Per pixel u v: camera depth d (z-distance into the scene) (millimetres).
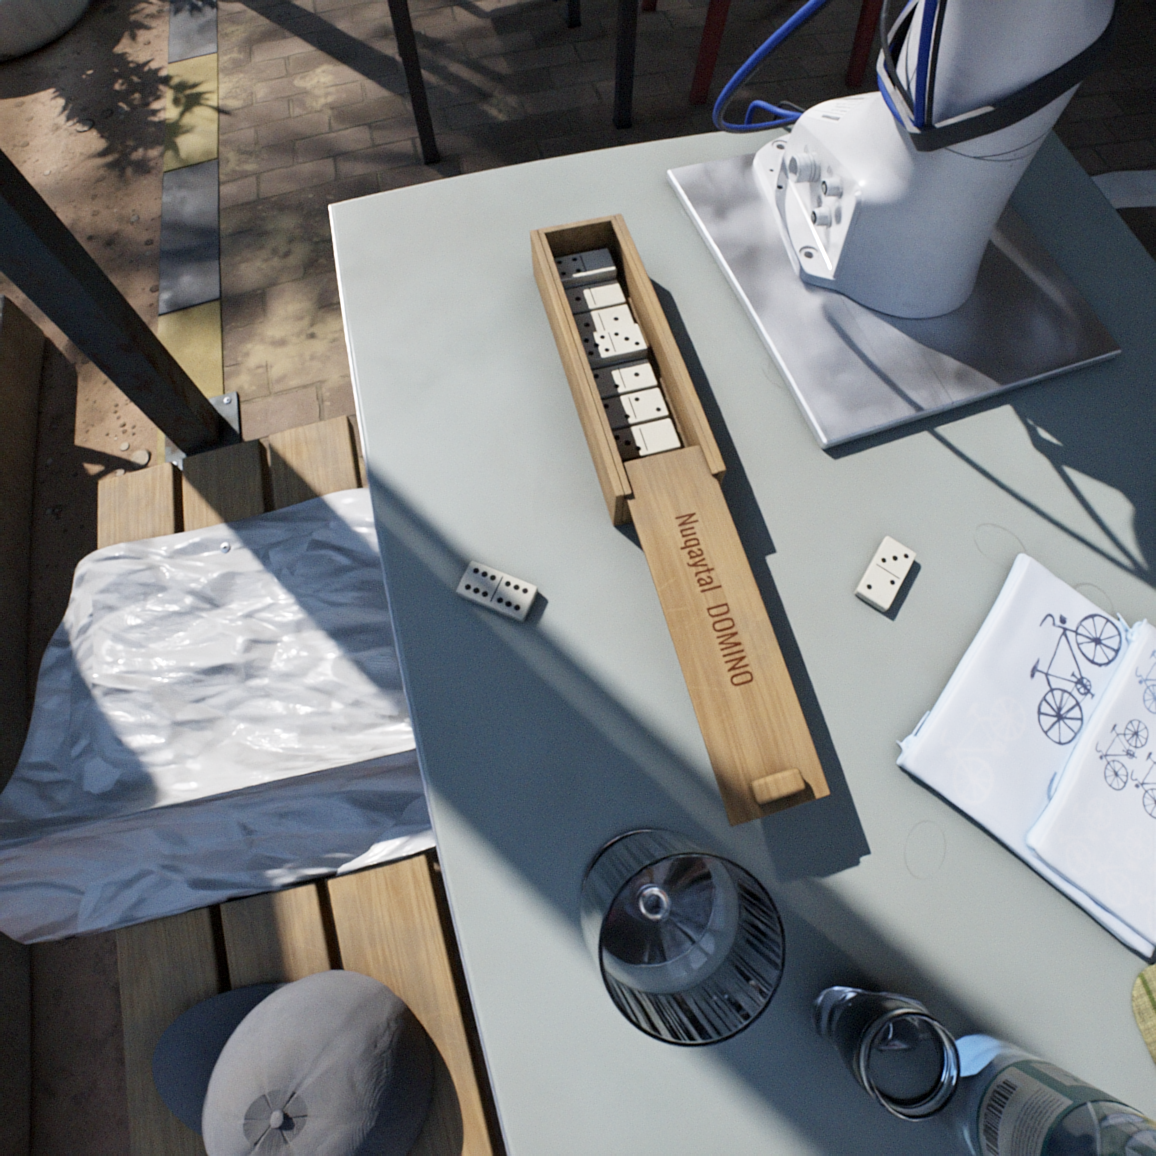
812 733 427
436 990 631
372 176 1635
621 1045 363
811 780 375
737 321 542
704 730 386
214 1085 515
